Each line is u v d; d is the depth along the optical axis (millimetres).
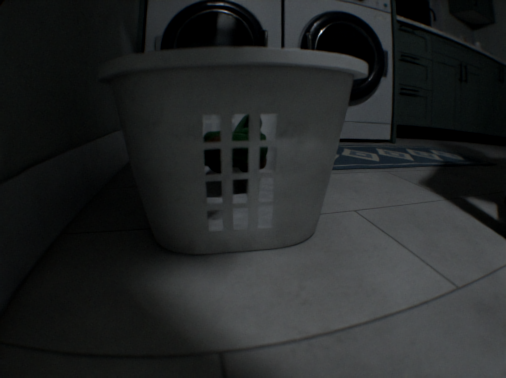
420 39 1767
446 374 188
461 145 1950
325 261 397
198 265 383
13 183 288
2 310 217
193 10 1147
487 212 564
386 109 1610
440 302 289
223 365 221
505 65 2045
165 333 254
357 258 402
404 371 203
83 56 557
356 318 281
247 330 267
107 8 666
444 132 2144
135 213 558
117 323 256
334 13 1316
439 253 401
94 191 657
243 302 311
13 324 208
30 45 304
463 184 804
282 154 368
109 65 275
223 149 349
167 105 310
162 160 340
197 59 279
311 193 410
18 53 273
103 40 691
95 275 336
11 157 297
